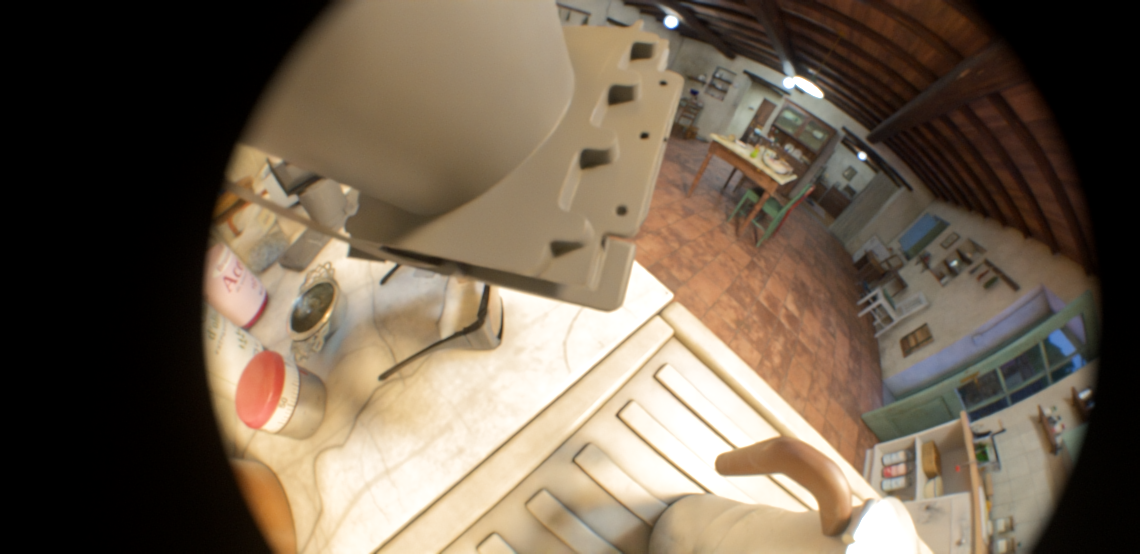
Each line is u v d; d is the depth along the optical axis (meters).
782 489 0.198
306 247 0.109
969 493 0.397
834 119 3.163
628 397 0.209
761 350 1.540
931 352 1.537
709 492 0.176
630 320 0.243
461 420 0.136
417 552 0.068
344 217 0.152
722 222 2.433
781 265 2.398
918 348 1.730
